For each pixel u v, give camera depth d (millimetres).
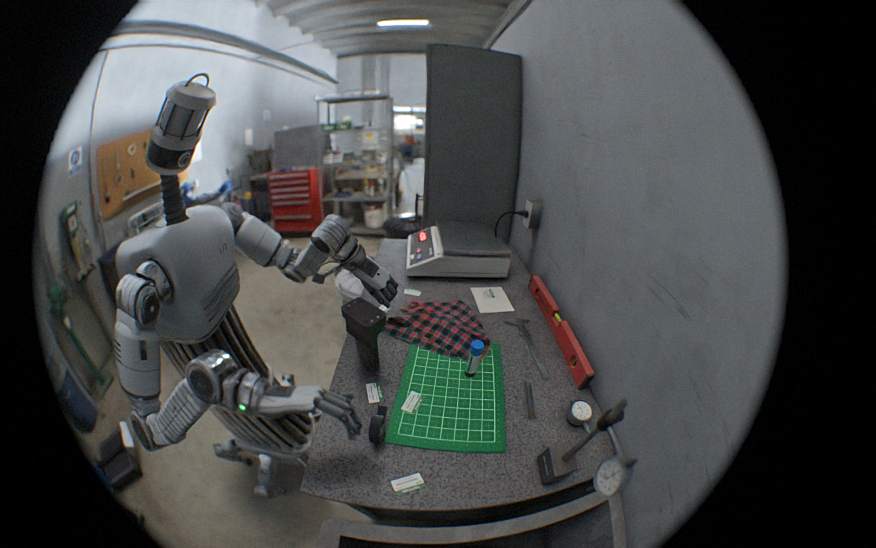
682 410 155
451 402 462
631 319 359
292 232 3687
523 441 365
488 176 1071
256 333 1766
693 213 194
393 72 6853
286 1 2359
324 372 1519
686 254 218
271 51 3002
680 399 170
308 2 2551
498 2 2757
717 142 98
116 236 1206
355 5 3130
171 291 349
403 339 626
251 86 3100
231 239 568
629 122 315
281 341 1727
